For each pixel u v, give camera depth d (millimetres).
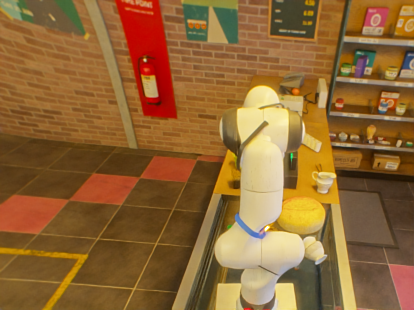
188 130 3739
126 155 3796
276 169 763
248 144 777
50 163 3562
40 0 3065
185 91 3441
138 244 2728
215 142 3820
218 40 3090
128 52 3220
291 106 2462
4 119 3826
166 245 2740
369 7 2800
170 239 2797
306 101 2804
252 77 3301
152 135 3816
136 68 3299
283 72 3251
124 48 3203
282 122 787
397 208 3352
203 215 3070
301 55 3137
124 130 3795
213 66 3255
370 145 3441
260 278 945
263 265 879
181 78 3352
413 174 3655
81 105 3622
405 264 2753
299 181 1852
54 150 3769
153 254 2654
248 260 862
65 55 3301
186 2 2916
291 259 876
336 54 3017
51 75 3441
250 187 774
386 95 3262
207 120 3646
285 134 794
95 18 3053
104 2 2993
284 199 1712
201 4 2915
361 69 2964
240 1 2885
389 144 3492
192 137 3797
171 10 2968
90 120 3736
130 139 3842
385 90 3292
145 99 3509
